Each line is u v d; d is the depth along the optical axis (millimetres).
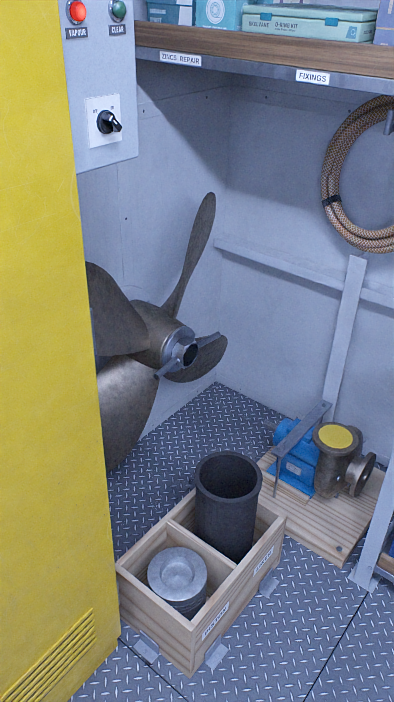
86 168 721
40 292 707
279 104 1526
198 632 1206
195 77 1465
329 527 1587
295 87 1480
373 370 1713
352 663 1321
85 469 928
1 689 978
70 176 676
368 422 1813
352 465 1557
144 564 1387
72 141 660
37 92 600
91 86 680
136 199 1461
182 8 1130
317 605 1437
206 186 1679
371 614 1421
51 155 643
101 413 1496
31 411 775
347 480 1572
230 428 1976
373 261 1555
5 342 693
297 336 1843
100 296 1310
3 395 723
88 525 999
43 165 640
